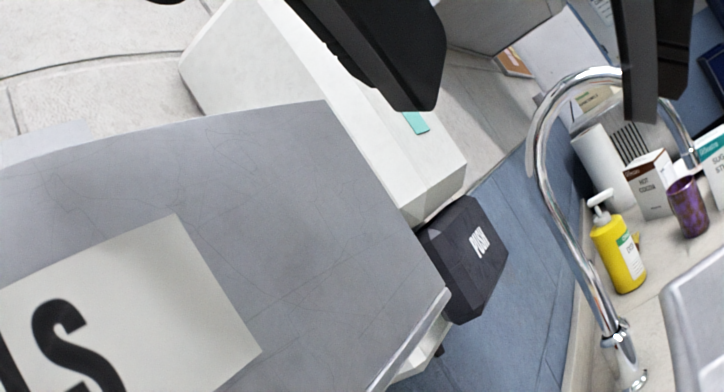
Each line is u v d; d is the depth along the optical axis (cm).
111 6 27.0
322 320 10.5
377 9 7.0
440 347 31.1
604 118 125.9
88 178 7.7
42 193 6.8
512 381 43.7
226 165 10.5
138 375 6.8
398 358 11.8
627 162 126.4
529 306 56.2
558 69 219.1
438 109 65.4
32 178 6.8
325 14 6.7
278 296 9.8
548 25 212.6
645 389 47.0
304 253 11.0
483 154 71.5
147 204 8.4
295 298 10.2
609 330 49.5
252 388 8.3
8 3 19.7
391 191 23.5
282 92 24.5
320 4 6.5
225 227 9.6
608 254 73.0
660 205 87.2
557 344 58.7
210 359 7.9
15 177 6.5
